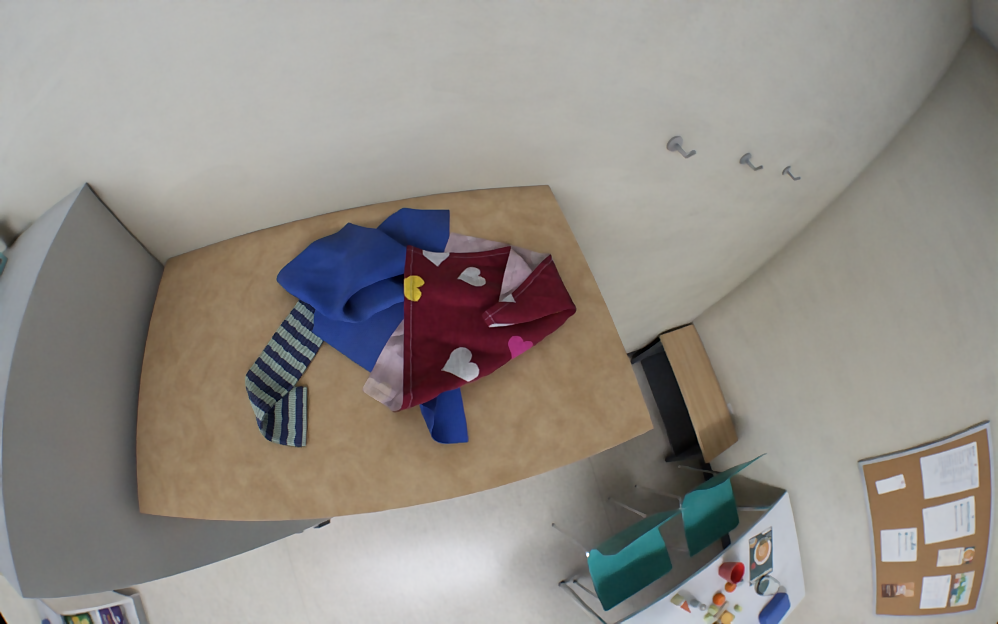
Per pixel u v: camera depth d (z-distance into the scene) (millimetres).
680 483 1726
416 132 310
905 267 513
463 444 265
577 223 555
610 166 438
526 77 280
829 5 149
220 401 233
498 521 1522
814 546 806
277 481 214
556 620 1230
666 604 794
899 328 557
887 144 464
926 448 363
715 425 1498
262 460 219
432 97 276
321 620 1015
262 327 281
